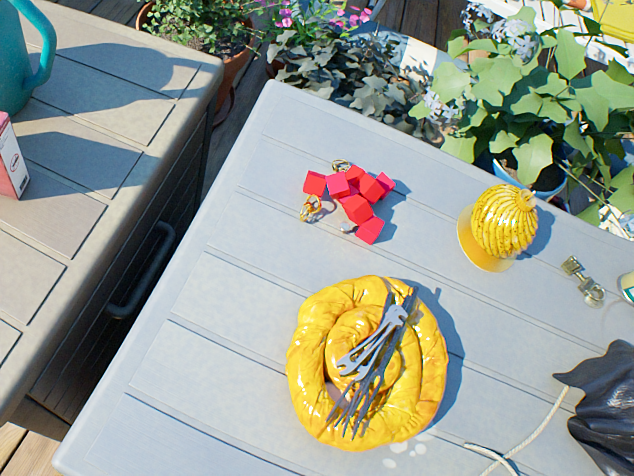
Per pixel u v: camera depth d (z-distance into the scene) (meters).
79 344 0.639
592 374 0.376
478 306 0.470
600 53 1.086
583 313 0.446
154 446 0.419
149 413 0.438
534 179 0.789
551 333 0.438
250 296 0.502
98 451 0.418
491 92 0.695
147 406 0.442
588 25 0.787
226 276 0.516
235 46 1.212
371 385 0.400
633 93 0.620
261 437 0.417
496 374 0.424
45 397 0.598
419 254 0.515
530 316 0.454
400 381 0.404
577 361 0.416
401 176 0.577
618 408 0.358
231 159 0.606
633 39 1.087
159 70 0.692
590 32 0.796
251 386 0.447
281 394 0.440
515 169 0.927
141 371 0.462
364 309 0.449
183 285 0.515
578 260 0.486
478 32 1.617
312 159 0.600
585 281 0.462
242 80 1.475
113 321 0.758
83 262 0.534
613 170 1.144
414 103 0.986
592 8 1.195
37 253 0.539
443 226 0.533
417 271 0.506
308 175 0.549
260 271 0.520
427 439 0.394
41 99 0.669
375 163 0.590
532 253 0.499
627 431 0.343
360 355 0.412
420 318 0.438
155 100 0.660
